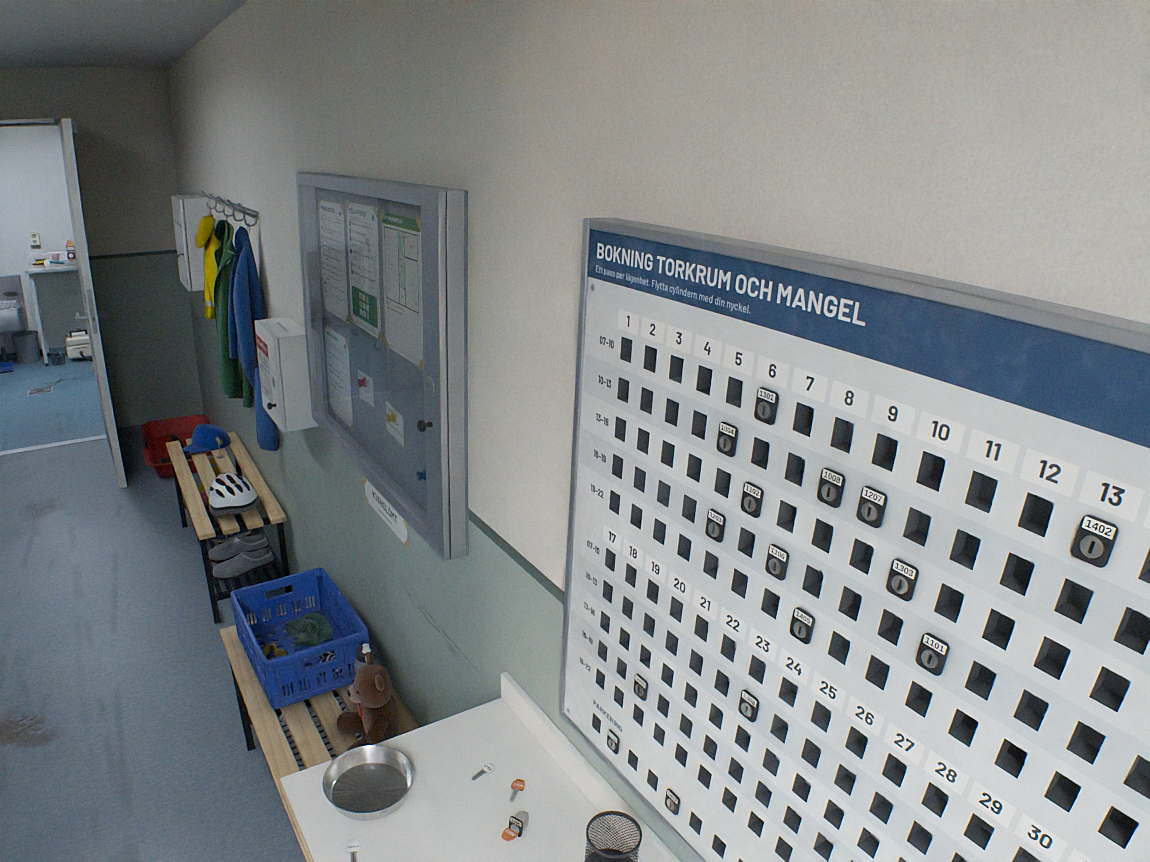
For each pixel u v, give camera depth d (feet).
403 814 3.801
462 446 4.559
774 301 2.206
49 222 20.832
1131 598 1.471
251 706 6.445
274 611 7.508
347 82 5.360
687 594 2.796
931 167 1.848
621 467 3.104
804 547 2.269
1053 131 1.571
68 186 12.528
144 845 6.549
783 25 2.143
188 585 10.767
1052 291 1.648
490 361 4.144
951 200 1.820
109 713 8.154
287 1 6.389
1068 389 1.527
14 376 19.854
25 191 20.194
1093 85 1.477
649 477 2.875
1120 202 1.482
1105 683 1.656
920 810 2.025
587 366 3.099
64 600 10.159
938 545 1.870
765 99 2.260
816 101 2.105
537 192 3.454
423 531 4.993
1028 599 1.677
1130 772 1.538
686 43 2.492
